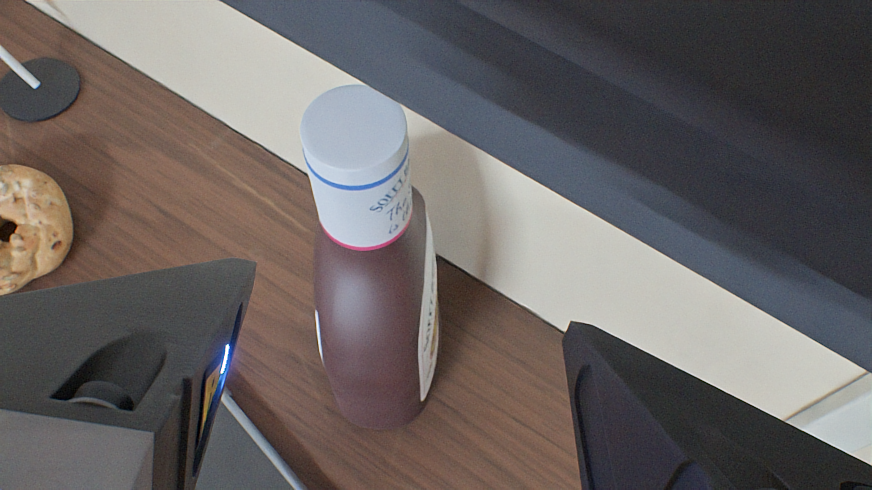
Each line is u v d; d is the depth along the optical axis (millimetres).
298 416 466
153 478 67
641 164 183
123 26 543
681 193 183
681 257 202
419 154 439
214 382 97
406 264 336
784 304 192
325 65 425
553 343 497
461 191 443
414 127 420
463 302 507
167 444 72
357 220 298
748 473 91
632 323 444
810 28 174
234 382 474
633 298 423
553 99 184
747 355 400
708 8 175
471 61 191
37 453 59
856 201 158
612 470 106
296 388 474
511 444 465
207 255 514
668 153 175
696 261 200
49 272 502
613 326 460
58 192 506
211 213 529
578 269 433
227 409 457
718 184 173
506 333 499
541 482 455
